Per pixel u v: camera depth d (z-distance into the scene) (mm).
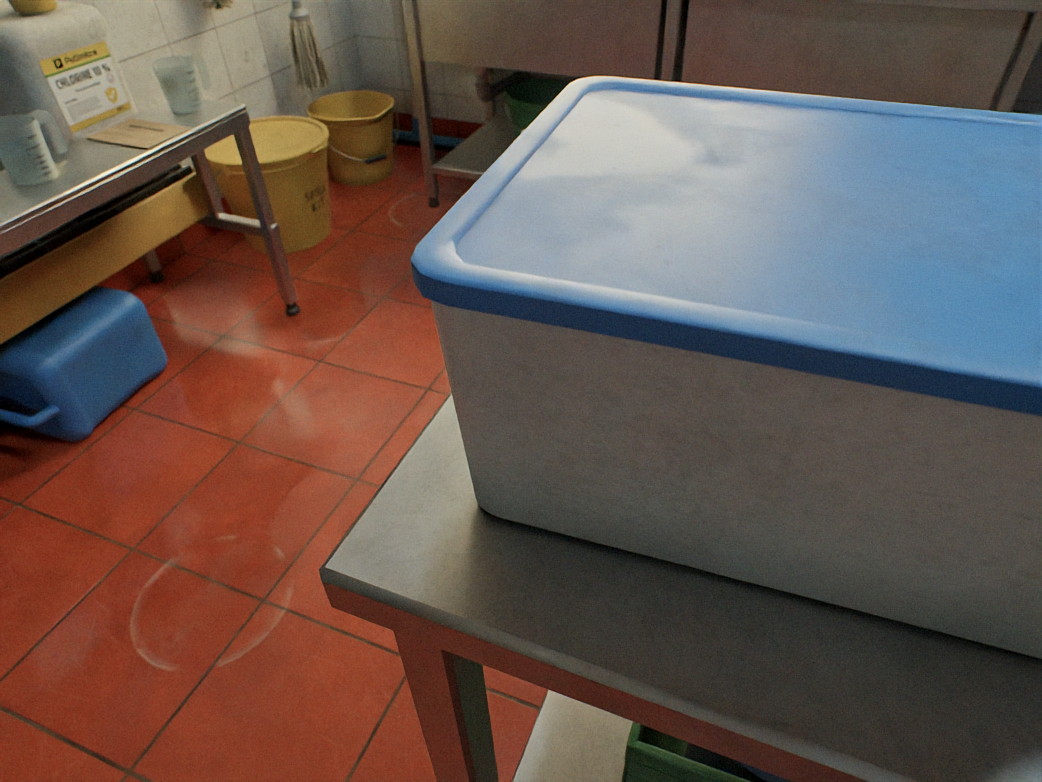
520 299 265
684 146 373
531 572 359
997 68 1693
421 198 2624
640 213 315
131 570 1389
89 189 1363
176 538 1447
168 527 1469
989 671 315
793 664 319
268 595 1341
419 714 488
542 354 287
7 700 1194
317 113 2683
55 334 1595
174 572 1383
